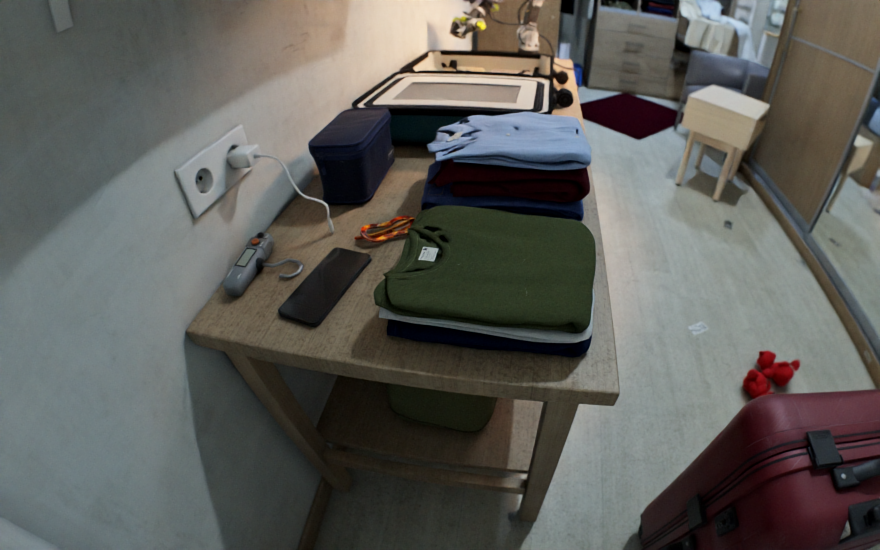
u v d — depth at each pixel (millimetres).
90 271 317
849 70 1457
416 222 604
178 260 466
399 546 890
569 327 463
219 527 533
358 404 921
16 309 219
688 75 2836
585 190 659
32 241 236
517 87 1029
